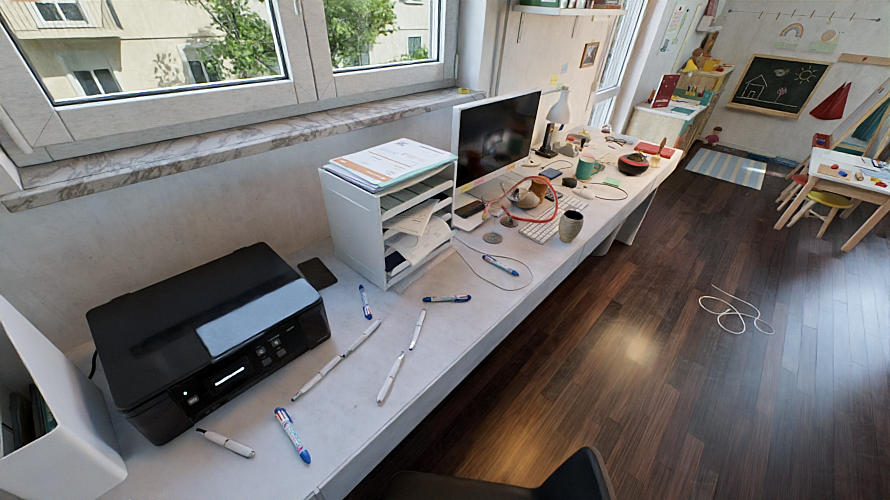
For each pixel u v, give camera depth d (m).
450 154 1.061
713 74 3.655
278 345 0.740
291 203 1.074
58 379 0.578
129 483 0.610
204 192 0.880
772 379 1.726
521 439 1.435
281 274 0.851
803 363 1.814
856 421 1.568
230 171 0.903
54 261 0.728
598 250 2.454
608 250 2.556
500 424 1.481
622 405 1.577
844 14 3.530
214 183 0.888
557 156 1.973
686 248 2.625
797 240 2.793
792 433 1.511
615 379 1.684
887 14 3.358
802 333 1.984
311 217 1.151
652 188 1.898
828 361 1.832
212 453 0.654
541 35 1.653
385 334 0.899
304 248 1.175
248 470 0.634
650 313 2.055
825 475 1.378
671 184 3.552
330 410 0.731
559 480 0.788
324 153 1.081
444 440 1.417
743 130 4.439
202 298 0.775
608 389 1.639
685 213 3.069
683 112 3.009
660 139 3.179
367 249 0.978
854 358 1.856
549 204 1.508
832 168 2.654
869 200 2.496
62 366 0.623
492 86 1.550
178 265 0.912
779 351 1.871
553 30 1.708
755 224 2.970
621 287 2.231
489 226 1.342
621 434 1.471
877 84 3.573
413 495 0.867
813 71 3.823
